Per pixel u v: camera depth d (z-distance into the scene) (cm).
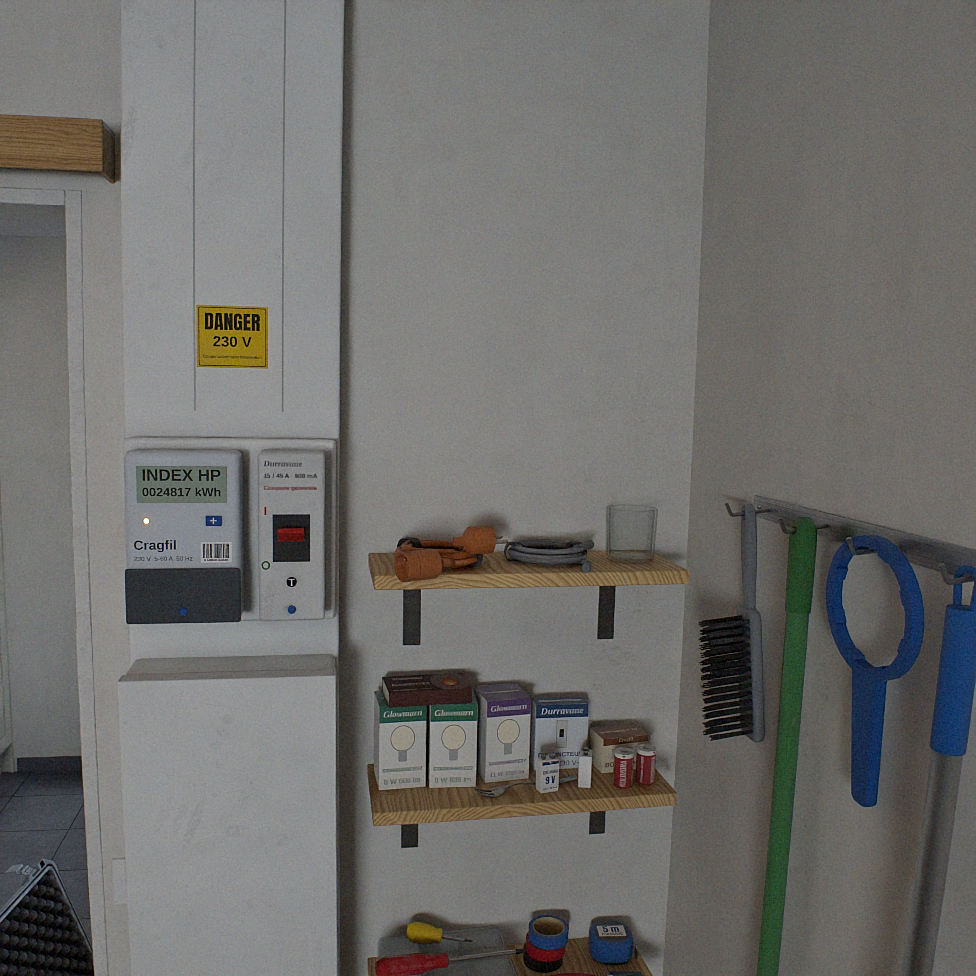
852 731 81.4
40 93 104.6
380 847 123.8
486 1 113.1
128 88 100.5
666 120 119.4
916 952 68.6
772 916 93.9
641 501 125.1
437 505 119.7
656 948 134.0
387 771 113.6
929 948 68.3
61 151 100.1
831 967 89.2
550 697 123.1
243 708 102.5
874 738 78.5
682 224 121.5
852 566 86.8
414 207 114.5
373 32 111.0
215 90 102.3
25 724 407.3
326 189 106.0
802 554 89.2
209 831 103.4
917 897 68.6
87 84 105.5
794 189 97.5
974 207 69.7
